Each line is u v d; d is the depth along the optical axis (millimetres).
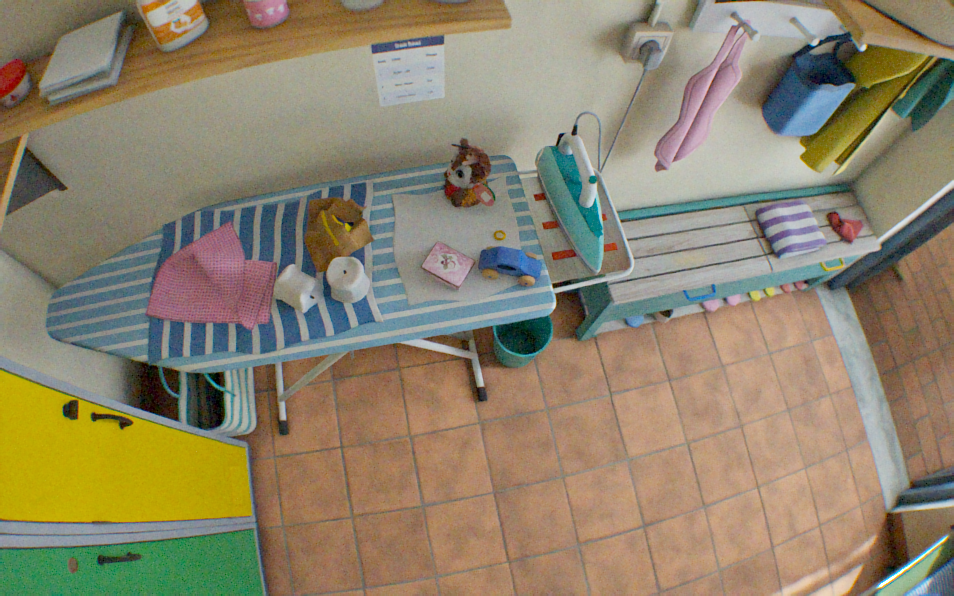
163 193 1020
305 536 1567
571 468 1680
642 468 1679
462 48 846
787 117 1033
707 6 793
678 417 1754
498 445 1709
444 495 1638
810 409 1758
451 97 960
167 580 913
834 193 1637
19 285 1077
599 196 1100
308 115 922
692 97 971
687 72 987
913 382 1796
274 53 585
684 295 1445
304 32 596
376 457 1682
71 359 1273
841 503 1601
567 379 1805
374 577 1523
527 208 1067
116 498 826
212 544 1179
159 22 538
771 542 1559
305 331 945
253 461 1660
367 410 1747
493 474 1669
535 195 1092
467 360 1829
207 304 961
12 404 600
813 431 1722
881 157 1466
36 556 556
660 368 1825
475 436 1719
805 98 957
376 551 1557
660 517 1608
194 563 1055
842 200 1602
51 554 593
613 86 1003
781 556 1533
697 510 1616
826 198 1600
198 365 915
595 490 1648
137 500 898
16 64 542
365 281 961
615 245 1048
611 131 1153
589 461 1689
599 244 969
